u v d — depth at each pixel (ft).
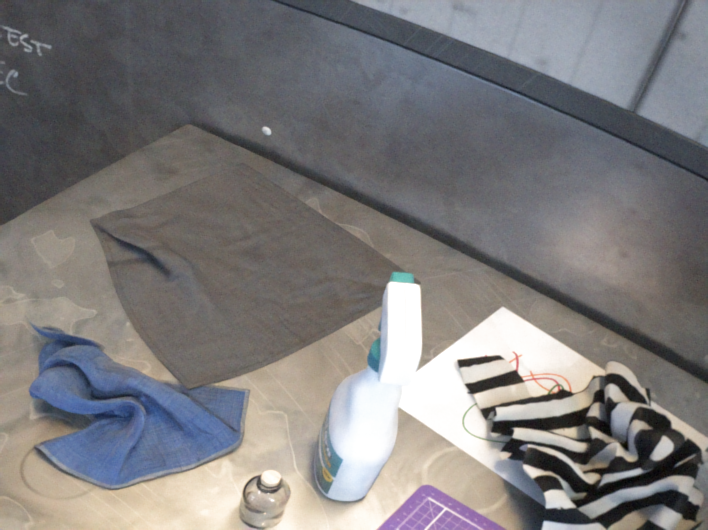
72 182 5.098
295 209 3.514
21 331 3.050
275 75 3.385
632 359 3.023
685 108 2.312
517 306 3.188
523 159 2.889
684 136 2.387
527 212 3.051
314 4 2.966
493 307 3.181
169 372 2.943
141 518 2.564
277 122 3.588
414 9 2.713
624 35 2.275
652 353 3.045
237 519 2.569
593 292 3.102
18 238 3.371
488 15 2.543
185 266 3.163
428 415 2.840
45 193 5.425
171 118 4.035
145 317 3.100
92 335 3.045
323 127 3.433
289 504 2.608
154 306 3.137
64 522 2.546
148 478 2.647
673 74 2.258
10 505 2.579
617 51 2.332
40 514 2.562
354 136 3.358
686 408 2.870
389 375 2.014
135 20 3.665
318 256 3.331
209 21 3.384
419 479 2.673
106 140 4.533
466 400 2.884
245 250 3.343
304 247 3.363
